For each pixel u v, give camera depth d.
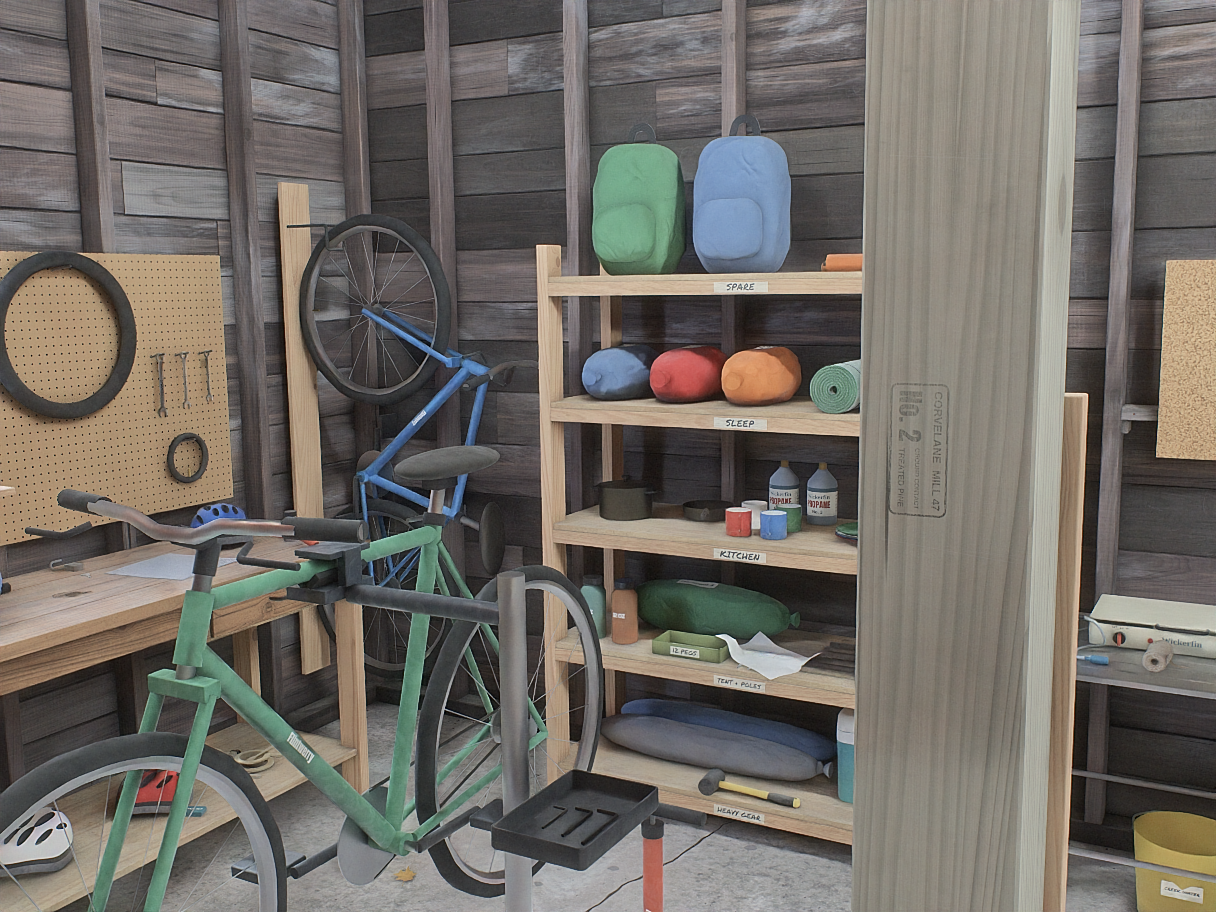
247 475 4.447
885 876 1.028
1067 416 1.042
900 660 0.996
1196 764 3.614
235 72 4.219
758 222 3.569
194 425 4.094
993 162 0.910
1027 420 0.922
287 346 4.466
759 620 3.903
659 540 3.727
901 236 0.950
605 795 1.909
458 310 4.715
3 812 1.468
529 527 4.684
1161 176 3.454
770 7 3.947
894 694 1.003
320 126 4.707
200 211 4.208
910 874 1.016
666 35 4.137
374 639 5.077
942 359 0.947
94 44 3.687
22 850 3.170
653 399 3.908
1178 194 3.439
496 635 4.831
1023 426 0.924
